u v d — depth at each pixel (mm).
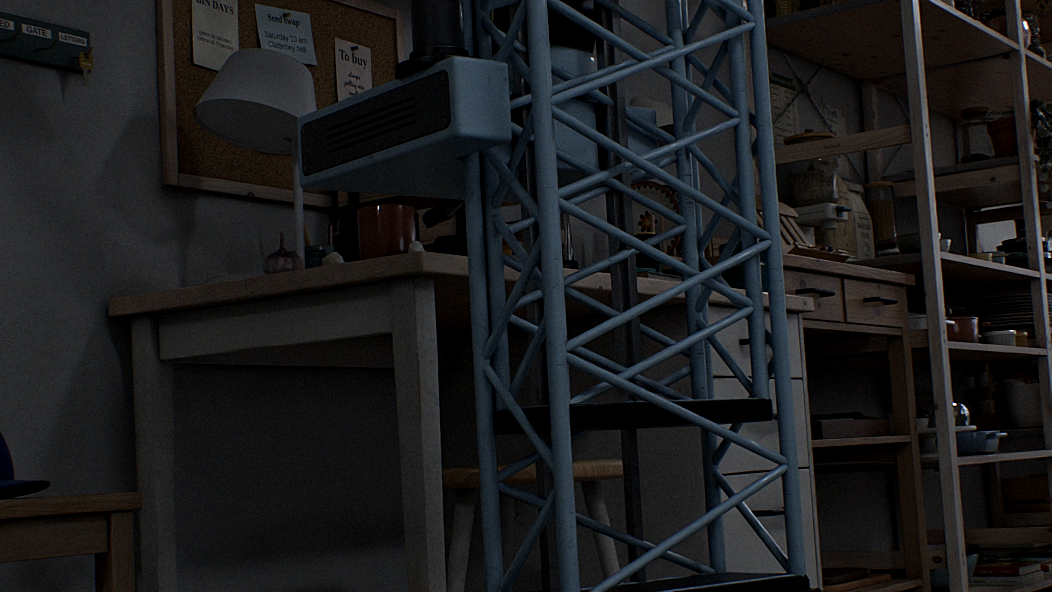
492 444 1594
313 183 1730
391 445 2958
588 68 1783
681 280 2724
